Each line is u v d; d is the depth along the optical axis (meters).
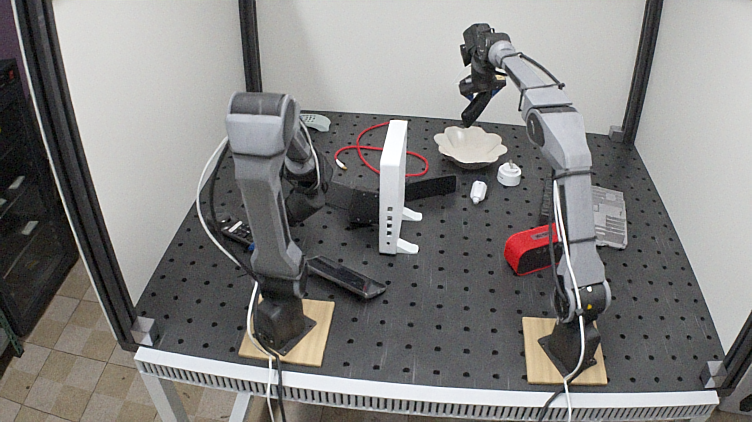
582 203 0.842
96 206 0.807
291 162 0.963
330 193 1.279
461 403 0.877
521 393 0.887
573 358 0.879
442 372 0.924
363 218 1.209
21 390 1.851
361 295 1.021
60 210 2.819
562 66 1.495
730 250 0.943
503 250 1.175
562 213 0.864
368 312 1.035
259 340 0.872
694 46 1.119
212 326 0.999
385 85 1.605
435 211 1.282
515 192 1.346
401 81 1.592
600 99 1.534
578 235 0.843
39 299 2.145
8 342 1.910
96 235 0.812
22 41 0.618
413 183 1.284
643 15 1.363
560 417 0.880
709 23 1.030
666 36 1.289
